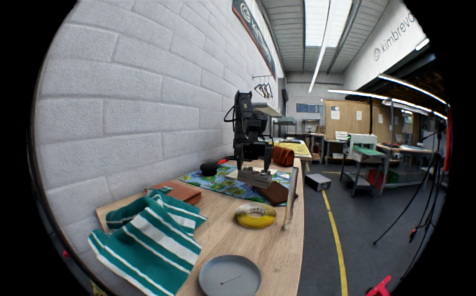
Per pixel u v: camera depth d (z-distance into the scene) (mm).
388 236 559
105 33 159
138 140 358
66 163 127
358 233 858
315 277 559
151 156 409
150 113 394
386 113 2664
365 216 1075
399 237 424
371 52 2074
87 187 183
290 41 3612
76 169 157
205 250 186
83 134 181
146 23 276
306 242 989
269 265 154
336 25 2141
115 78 250
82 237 114
